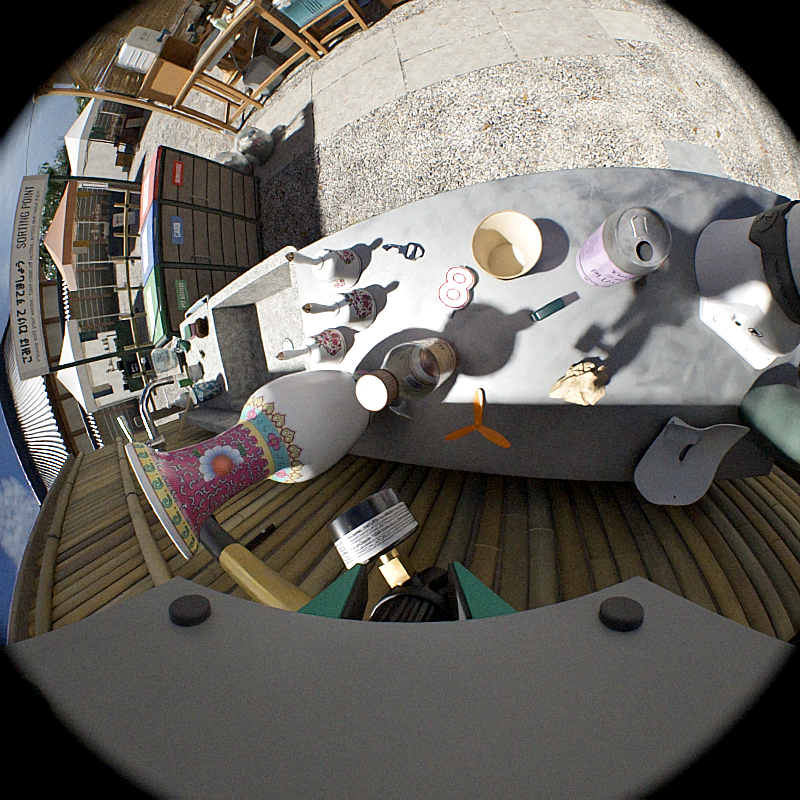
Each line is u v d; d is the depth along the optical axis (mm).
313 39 645
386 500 101
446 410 382
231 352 846
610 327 240
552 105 570
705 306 160
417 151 921
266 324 849
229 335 832
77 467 604
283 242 1472
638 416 247
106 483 528
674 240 163
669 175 134
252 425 225
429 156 909
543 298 270
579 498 365
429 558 314
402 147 940
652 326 211
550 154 683
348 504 459
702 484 193
